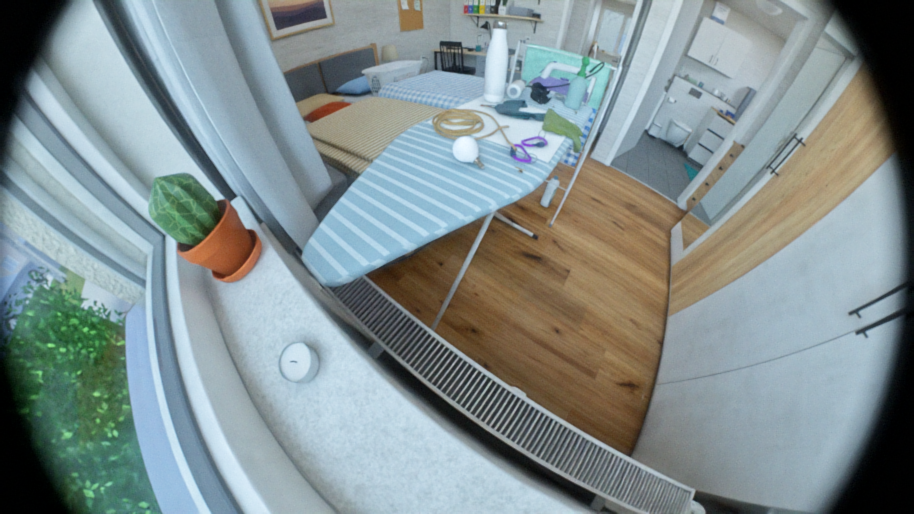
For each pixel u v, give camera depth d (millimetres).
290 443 133
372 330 449
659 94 1623
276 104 277
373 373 174
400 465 132
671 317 964
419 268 1299
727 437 304
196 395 101
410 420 153
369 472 127
